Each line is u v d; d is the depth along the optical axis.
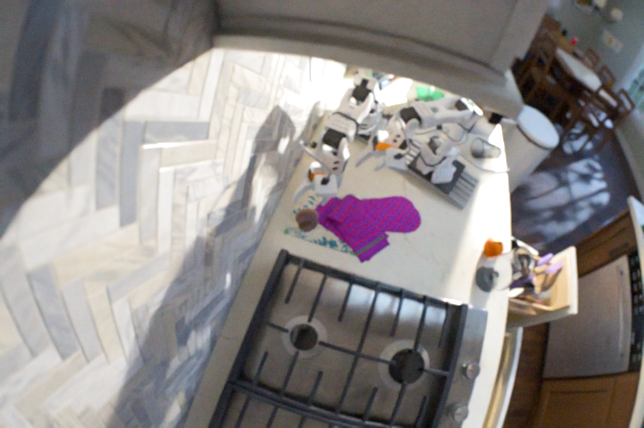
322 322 0.524
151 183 0.230
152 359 0.281
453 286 0.565
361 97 0.513
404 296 0.506
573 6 2.516
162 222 0.262
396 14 0.185
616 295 0.702
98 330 0.184
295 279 0.524
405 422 0.412
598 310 0.801
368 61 0.210
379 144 0.499
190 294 0.359
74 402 0.139
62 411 0.119
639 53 1.471
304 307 0.539
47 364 0.116
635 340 0.464
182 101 0.234
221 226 0.405
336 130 0.477
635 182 1.970
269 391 0.424
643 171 1.820
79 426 0.136
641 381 0.305
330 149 0.503
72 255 0.150
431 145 0.576
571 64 1.759
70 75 0.108
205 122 0.285
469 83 0.190
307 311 0.535
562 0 2.577
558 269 0.698
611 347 0.604
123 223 0.204
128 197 0.204
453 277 0.575
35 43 0.071
